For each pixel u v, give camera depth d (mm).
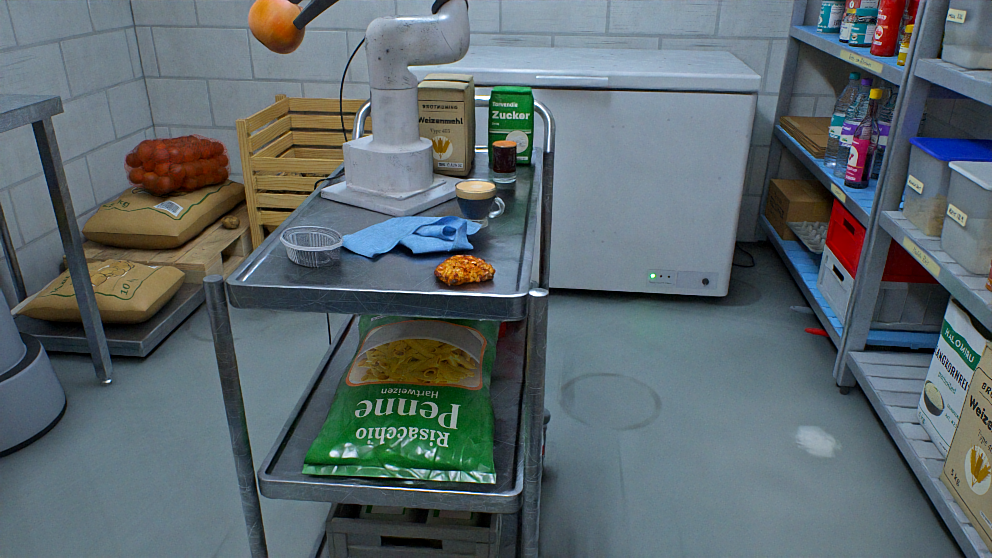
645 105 2526
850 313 2193
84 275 2130
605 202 2685
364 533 1286
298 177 3016
